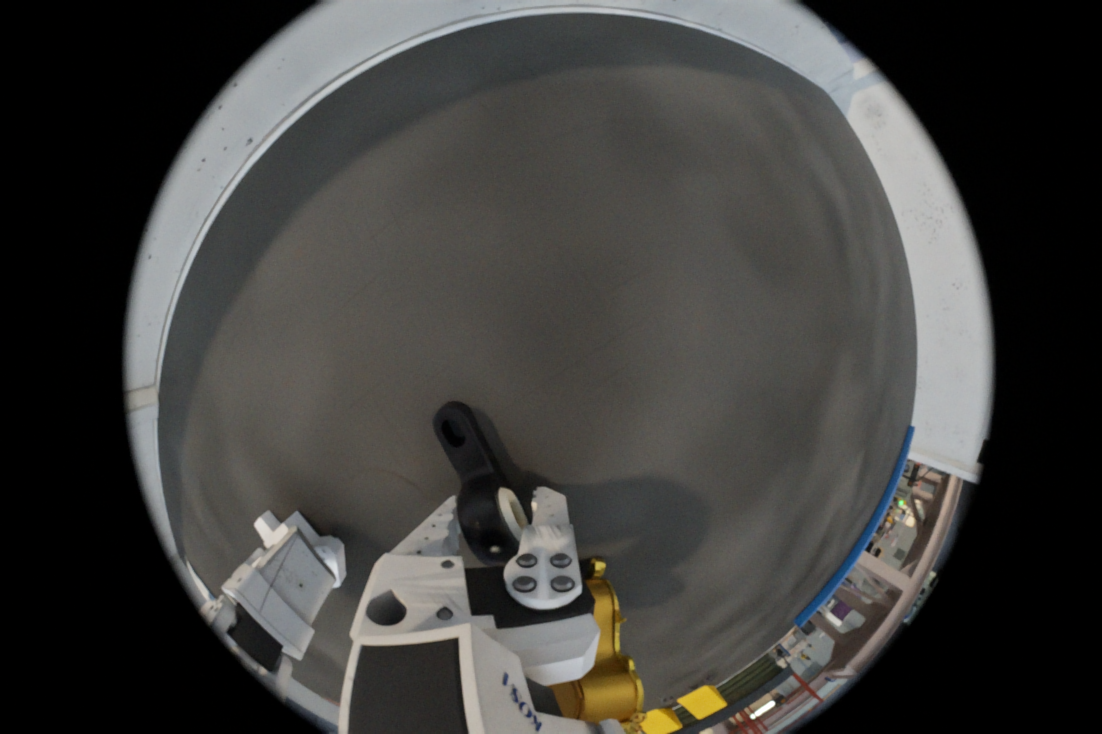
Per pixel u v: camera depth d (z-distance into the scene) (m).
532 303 0.137
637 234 0.143
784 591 0.255
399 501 0.135
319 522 0.124
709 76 0.140
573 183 0.134
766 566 0.213
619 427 0.152
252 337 0.105
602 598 0.120
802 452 0.193
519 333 0.138
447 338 0.132
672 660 0.217
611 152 0.135
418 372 0.131
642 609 0.178
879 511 0.385
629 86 0.131
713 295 0.155
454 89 0.112
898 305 0.273
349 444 0.127
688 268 0.150
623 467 0.155
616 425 0.151
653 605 0.180
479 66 0.111
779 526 0.202
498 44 0.108
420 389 0.132
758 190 0.157
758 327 0.164
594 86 0.127
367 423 0.128
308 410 0.120
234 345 0.100
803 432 0.189
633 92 0.132
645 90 0.133
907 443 0.418
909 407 0.407
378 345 0.126
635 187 0.140
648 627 0.186
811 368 0.183
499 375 0.138
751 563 0.202
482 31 0.101
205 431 0.090
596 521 0.156
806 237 0.171
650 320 0.149
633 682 0.063
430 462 0.136
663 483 0.162
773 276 0.164
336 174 0.106
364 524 0.131
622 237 0.142
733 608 0.216
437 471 0.137
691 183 0.146
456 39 0.099
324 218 0.109
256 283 0.101
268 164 0.084
